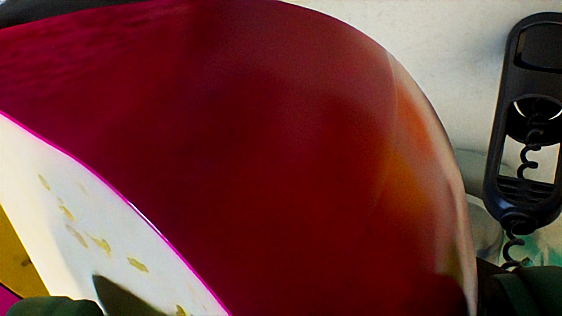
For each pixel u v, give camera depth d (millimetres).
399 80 111
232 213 82
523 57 369
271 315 80
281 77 95
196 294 82
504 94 366
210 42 98
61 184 94
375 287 89
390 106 104
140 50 98
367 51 109
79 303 102
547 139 368
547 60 361
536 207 315
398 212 95
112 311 114
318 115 94
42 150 92
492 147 345
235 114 90
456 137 464
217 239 80
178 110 89
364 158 95
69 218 101
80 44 102
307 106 94
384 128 100
